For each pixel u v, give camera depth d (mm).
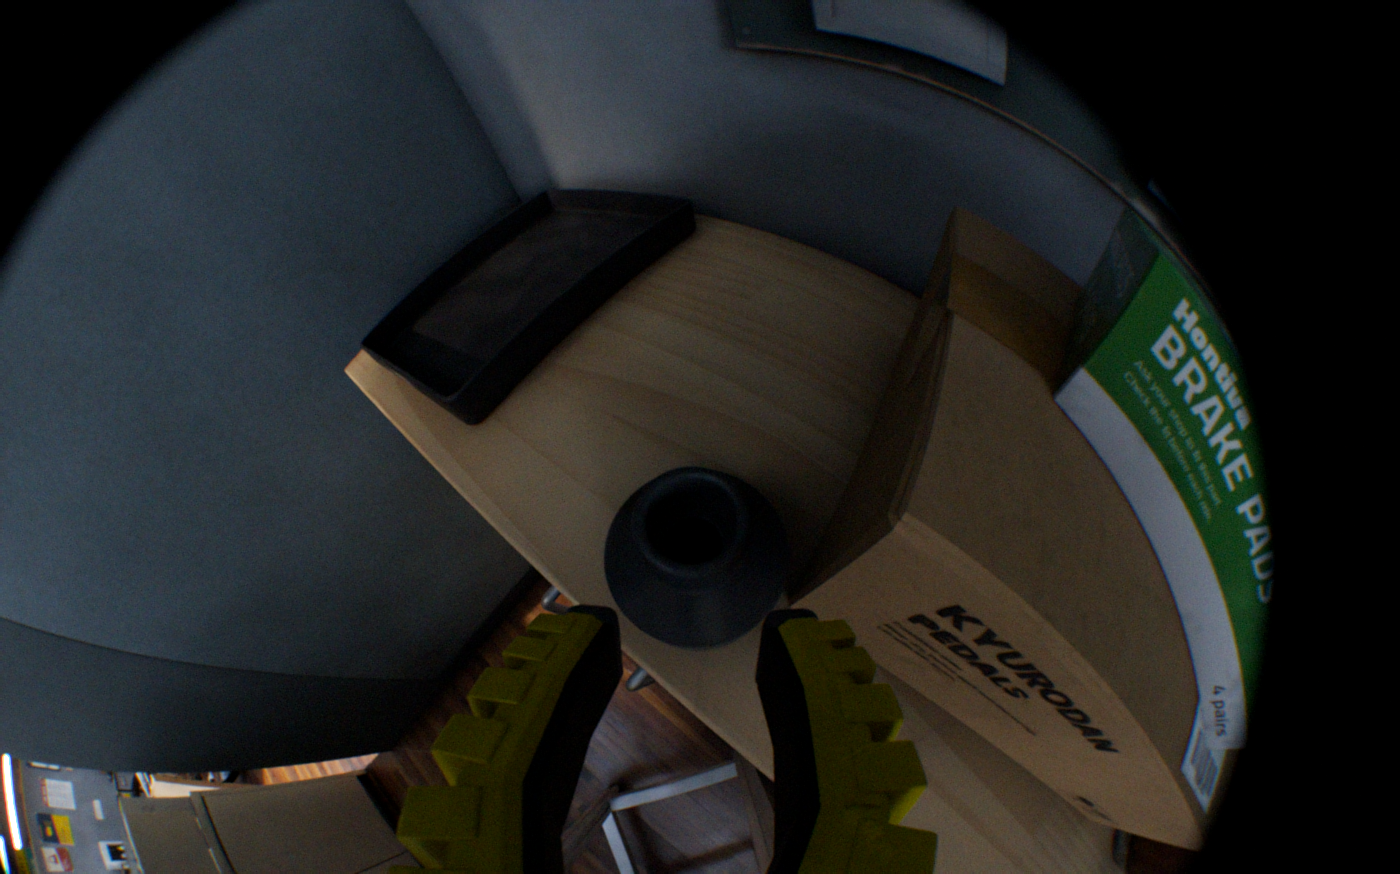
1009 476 52
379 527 629
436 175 293
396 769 1160
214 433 305
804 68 76
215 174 104
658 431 212
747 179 204
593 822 711
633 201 265
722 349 217
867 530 76
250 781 1381
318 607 611
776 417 195
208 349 240
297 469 439
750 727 158
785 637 75
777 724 68
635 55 119
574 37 110
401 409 286
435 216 340
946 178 88
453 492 721
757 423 197
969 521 54
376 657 835
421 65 144
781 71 87
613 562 145
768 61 83
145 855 237
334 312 343
